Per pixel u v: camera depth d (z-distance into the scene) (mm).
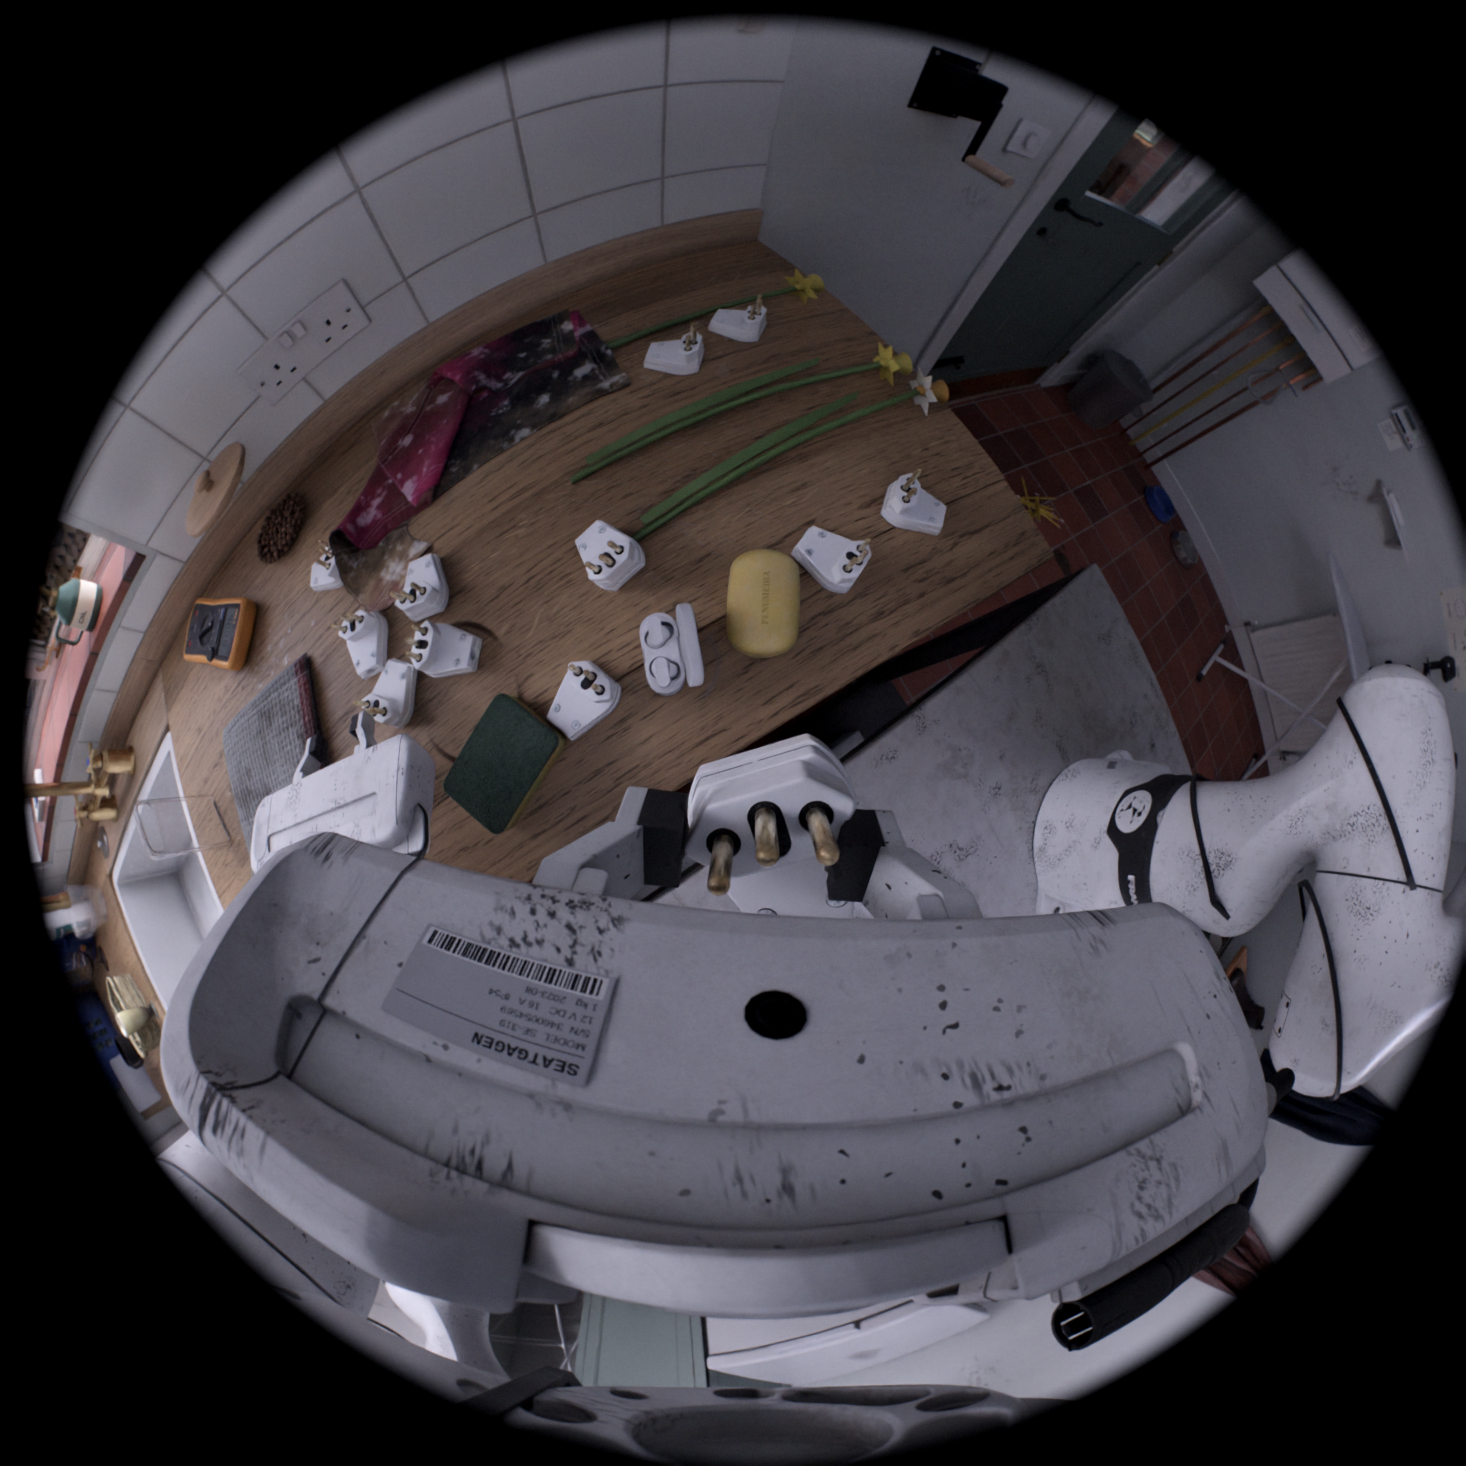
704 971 68
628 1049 54
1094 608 431
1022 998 65
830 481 430
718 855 111
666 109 148
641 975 65
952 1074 54
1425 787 58
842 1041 59
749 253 429
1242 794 213
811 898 143
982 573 445
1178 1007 58
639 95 117
